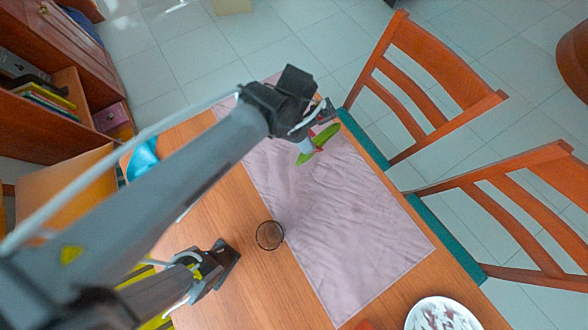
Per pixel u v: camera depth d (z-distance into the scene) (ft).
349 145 1.955
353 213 1.729
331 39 5.811
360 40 5.777
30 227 0.392
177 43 5.861
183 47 5.801
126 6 6.482
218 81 5.342
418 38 1.890
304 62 5.522
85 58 4.100
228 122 0.703
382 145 4.605
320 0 6.423
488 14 6.059
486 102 1.623
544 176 1.571
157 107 5.082
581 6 6.106
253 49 5.726
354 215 1.723
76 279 0.382
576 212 4.018
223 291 1.545
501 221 2.029
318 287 1.540
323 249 1.633
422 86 5.168
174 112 5.020
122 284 2.184
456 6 6.209
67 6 5.598
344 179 1.836
